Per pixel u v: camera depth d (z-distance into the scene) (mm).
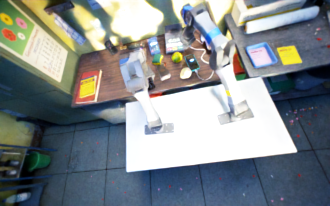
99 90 1154
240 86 870
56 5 955
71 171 1748
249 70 898
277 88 1267
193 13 606
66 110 1489
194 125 839
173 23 1164
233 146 752
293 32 934
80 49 1328
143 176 1547
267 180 1303
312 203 1182
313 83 1192
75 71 1308
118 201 1505
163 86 1037
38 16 1023
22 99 1210
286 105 1511
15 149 1571
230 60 624
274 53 906
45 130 2079
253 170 1355
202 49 1087
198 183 1411
